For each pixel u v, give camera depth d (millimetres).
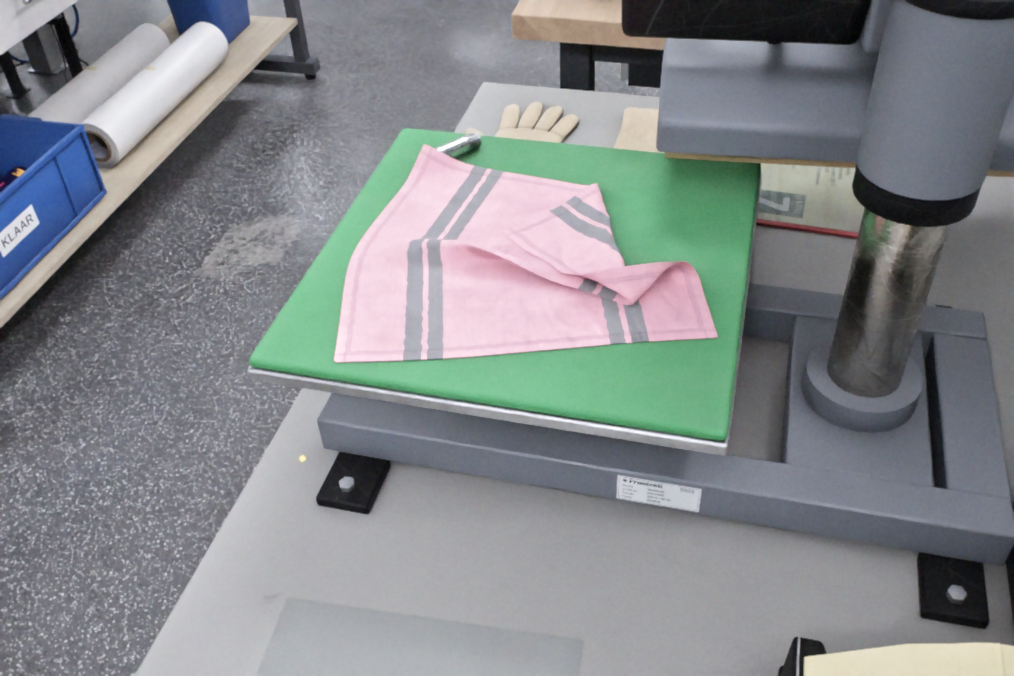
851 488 796
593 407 719
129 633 1721
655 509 854
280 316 813
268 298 2423
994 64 623
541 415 729
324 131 3041
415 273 847
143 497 1956
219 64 2887
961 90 634
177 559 1838
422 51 3441
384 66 3364
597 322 789
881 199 711
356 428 873
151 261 2561
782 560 808
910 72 645
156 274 2517
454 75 3291
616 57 1539
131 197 2801
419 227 900
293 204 2737
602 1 1483
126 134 2478
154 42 2873
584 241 864
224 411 2131
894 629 756
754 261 1113
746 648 749
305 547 838
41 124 2292
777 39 739
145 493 1964
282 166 2894
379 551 832
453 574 811
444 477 891
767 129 838
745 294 826
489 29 3556
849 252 1119
